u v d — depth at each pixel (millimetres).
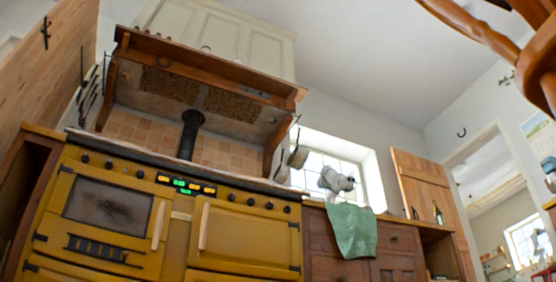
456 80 3133
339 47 2832
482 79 3054
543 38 289
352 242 1452
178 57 1837
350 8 2514
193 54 1827
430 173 3043
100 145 1142
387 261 1542
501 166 4551
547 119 2235
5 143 1050
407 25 2631
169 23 2074
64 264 814
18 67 1012
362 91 3270
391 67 3016
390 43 2791
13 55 941
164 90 1929
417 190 2797
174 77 1838
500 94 2791
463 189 5081
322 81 3157
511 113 2623
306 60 2947
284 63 2396
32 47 1082
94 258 878
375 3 2470
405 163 2961
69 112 1774
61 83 1564
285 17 2580
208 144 2184
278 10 2525
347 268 1407
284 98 2137
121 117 1960
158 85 1894
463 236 2729
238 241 1175
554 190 1738
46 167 1015
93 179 1036
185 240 1118
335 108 3182
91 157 1115
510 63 349
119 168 1152
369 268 1463
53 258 833
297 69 3032
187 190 1242
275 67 2328
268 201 1405
